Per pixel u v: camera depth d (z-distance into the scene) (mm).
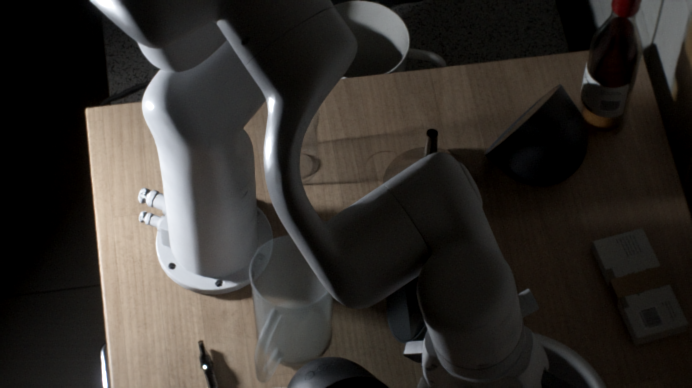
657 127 2121
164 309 1986
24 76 3252
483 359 1464
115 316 1981
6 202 3109
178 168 1833
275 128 1440
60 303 3004
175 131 1765
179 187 1865
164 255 2011
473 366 1480
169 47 1695
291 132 1430
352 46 1454
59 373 2935
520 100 2140
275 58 1436
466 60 2498
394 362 1953
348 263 1425
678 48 2101
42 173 3141
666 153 2101
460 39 2518
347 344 1965
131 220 2047
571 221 2051
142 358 1954
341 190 2071
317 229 1428
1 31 3306
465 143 2107
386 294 1451
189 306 1989
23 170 3145
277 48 1434
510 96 2143
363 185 2075
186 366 1949
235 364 1951
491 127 2119
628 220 2052
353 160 2093
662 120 2204
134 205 2058
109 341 1965
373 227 1430
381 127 2118
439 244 1429
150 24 1427
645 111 2133
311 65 1430
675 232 2044
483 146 2105
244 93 1781
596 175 2084
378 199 1443
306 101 1430
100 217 2049
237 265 1991
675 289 2004
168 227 1979
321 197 2066
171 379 1941
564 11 2639
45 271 3036
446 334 1415
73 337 2970
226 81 1769
